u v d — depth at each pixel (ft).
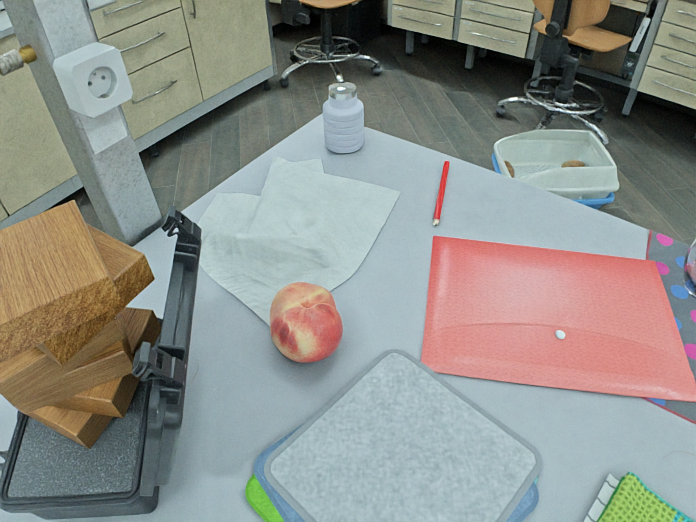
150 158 7.615
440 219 2.415
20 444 1.362
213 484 1.505
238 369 1.819
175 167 7.404
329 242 2.237
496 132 7.963
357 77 9.552
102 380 1.273
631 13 7.970
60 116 1.878
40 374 1.124
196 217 2.466
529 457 1.529
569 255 2.198
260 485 1.490
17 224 1.126
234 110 8.675
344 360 1.840
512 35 7.861
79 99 1.685
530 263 2.155
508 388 1.734
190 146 7.832
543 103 7.355
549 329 1.876
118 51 1.726
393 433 1.598
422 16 8.617
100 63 1.686
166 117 7.386
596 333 1.854
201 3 7.003
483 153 7.506
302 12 8.245
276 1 10.356
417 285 2.105
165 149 7.794
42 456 1.333
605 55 8.881
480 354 1.805
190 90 7.558
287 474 1.504
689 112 8.484
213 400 1.725
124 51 6.204
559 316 1.932
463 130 8.014
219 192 2.613
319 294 1.777
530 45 7.848
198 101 7.793
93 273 1.018
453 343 1.850
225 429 1.644
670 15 6.222
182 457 1.570
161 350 0.980
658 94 6.998
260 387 1.762
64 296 0.976
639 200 6.628
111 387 1.278
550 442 1.578
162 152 7.731
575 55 7.097
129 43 6.311
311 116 8.432
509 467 1.498
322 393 1.741
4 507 1.215
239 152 7.653
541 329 1.877
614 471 1.490
